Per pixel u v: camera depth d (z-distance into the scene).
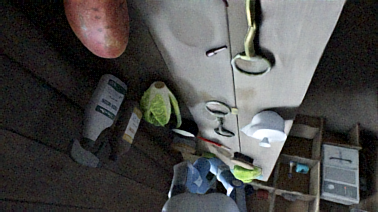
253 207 2.327
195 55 0.447
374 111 1.970
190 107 0.680
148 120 0.626
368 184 2.217
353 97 1.871
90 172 0.762
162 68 0.522
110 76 0.608
